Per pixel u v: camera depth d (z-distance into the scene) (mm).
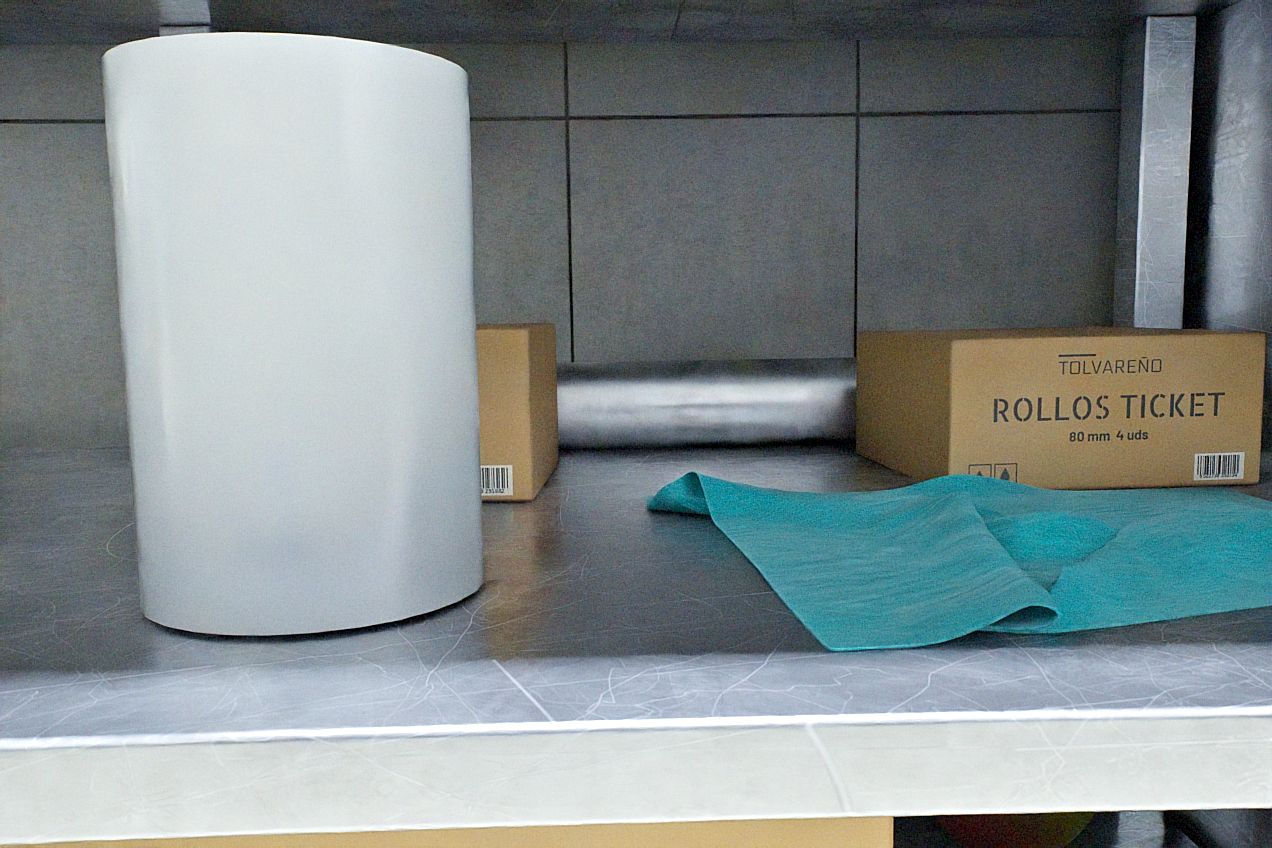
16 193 931
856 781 303
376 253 377
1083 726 304
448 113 401
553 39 910
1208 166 876
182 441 376
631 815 303
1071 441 633
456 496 412
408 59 380
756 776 302
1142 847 889
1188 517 475
